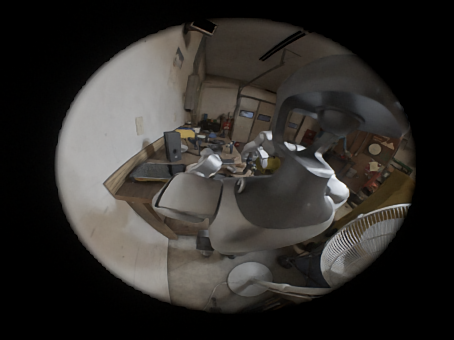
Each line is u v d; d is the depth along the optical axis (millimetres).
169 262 530
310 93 52
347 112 51
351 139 2300
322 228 103
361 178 2000
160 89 478
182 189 120
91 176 163
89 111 112
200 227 765
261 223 89
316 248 627
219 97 2997
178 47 343
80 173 122
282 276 521
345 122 57
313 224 95
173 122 927
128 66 148
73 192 90
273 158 2196
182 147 694
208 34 290
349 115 52
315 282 247
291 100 78
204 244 331
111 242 162
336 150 2853
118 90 184
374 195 688
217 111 3307
